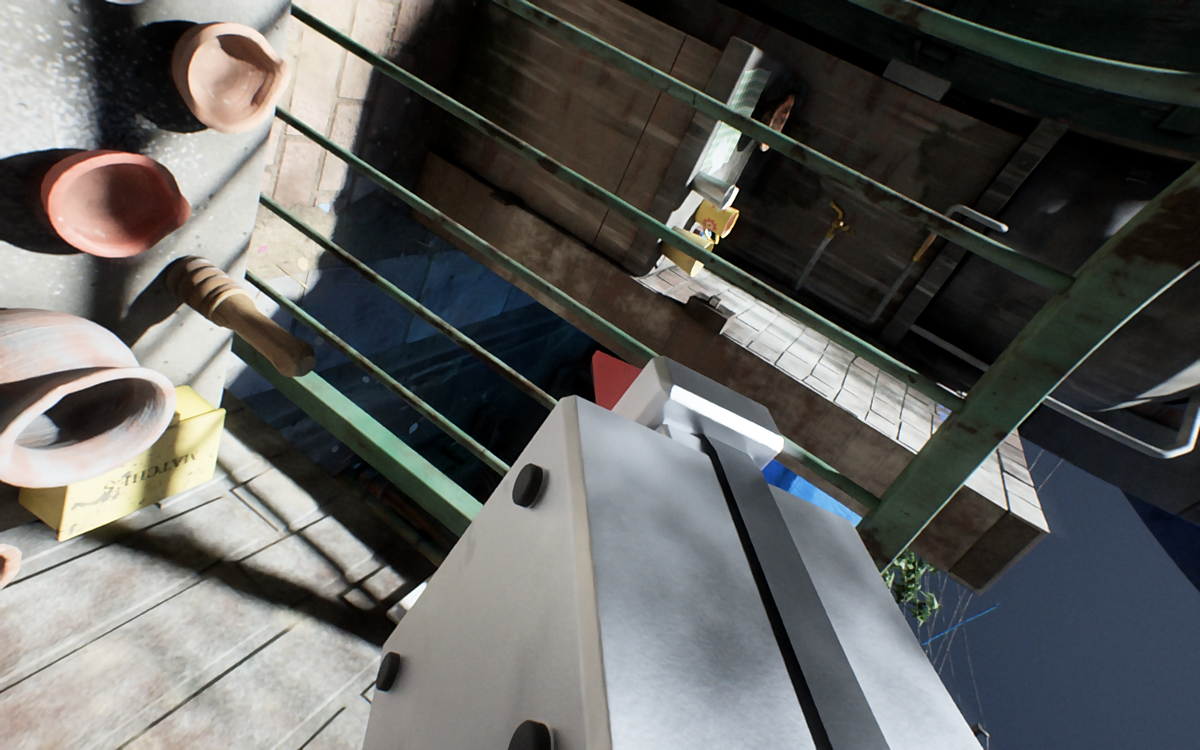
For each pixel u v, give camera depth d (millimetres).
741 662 73
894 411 1823
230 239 584
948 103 2822
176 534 658
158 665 560
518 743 63
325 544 715
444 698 89
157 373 473
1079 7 2532
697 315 1769
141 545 636
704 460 104
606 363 143
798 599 87
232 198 562
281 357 517
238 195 565
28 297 485
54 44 424
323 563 695
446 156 2075
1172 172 2612
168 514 676
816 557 100
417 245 2305
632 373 128
